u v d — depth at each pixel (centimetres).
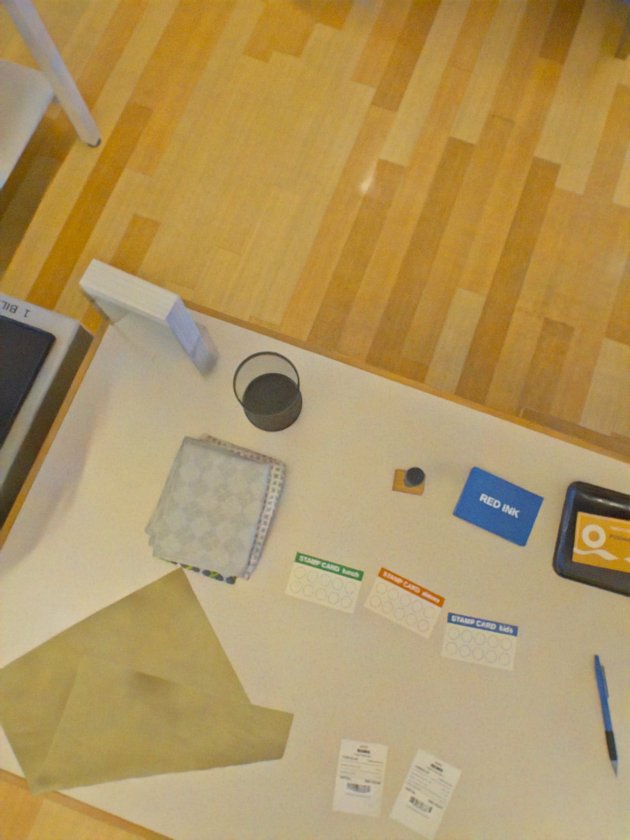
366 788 73.5
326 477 81.7
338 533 80.1
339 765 74.0
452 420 83.6
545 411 182.5
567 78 208.1
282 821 72.7
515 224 195.8
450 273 191.7
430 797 73.4
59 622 77.2
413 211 196.2
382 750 74.4
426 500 81.2
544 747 74.9
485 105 205.2
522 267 192.6
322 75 206.8
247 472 77.3
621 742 75.1
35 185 196.2
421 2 214.0
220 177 197.8
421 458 82.4
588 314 189.4
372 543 79.9
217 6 212.3
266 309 188.2
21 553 78.9
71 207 194.7
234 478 77.6
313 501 81.0
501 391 183.6
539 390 183.9
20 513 80.0
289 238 193.5
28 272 189.7
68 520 79.9
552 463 82.6
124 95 204.0
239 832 72.4
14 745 73.9
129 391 83.8
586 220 196.5
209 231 193.6
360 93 205.5
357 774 73.8
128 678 75.6
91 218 194.0
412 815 73.0
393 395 84.3
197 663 76.2
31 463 92.1
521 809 73.4
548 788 73.9
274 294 189.3
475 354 186.0
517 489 79.9
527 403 182.9
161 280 189.7
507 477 82.0
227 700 75.3
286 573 78.9
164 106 203.3
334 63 208.0
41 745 74.0
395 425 83.4
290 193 197.0
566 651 77.3
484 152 201.3
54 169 197.6
